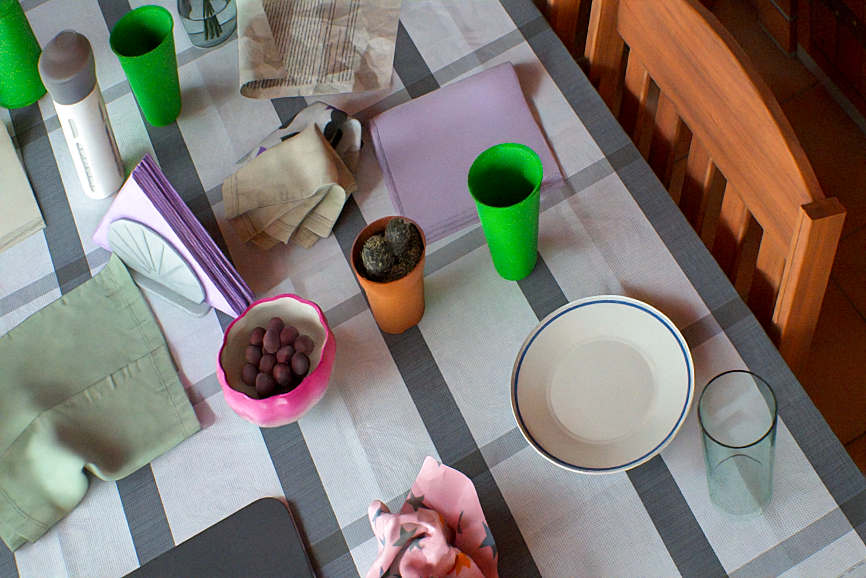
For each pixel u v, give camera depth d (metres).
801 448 1.449
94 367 1.662
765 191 1.580
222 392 1.613
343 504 1.498
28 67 1.943
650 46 1.758
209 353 1.650
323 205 1.742
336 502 1.501
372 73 1.890
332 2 1.991
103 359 1.667
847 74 2.826
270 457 1.549
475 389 1.559
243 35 1.949
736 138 1.617
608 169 1.719
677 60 1.707
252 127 1.867
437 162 1.768
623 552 1.412
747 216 1.633
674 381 1.508
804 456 1.443
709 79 1.651
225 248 1.745
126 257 1.734
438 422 1.541
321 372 1.532
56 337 1.700
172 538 1.508
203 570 1.473
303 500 1.509
